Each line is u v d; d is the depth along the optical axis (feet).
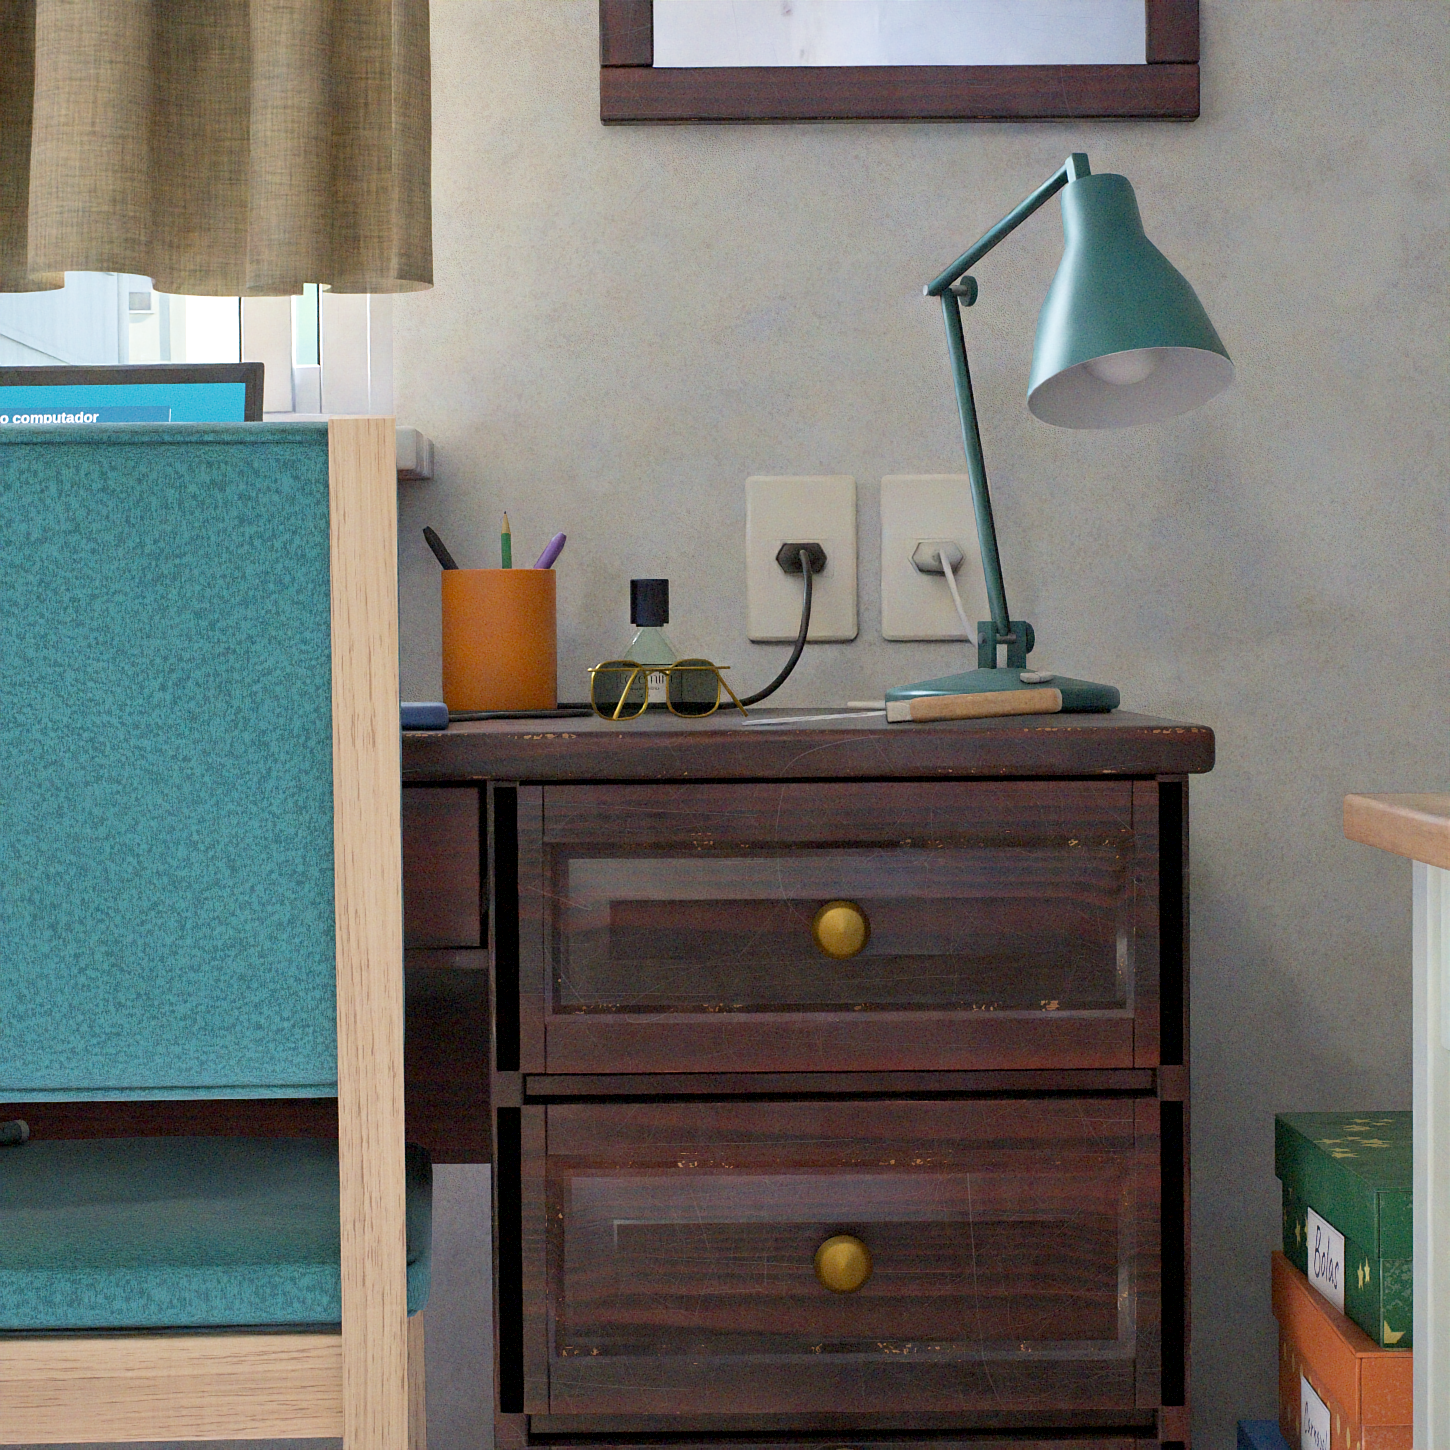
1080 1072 7.063
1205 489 8.908
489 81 8.871
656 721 7.567
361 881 6.246
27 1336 6.369
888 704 7.159
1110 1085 7.064
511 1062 6.989
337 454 6.145
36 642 6.146
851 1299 7.013
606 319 8.887
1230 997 8.938
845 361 8.894
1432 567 8.917
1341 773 8.927
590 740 6.878
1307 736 8.925
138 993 6.253
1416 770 8.929
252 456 6.152
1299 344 8.902
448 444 8.892
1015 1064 6.997
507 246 8.881
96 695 6.166
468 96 8.872
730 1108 6.995
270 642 6.182
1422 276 8.900
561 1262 7.019
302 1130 8.764
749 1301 7.012
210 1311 6.350
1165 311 7.431
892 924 6.992
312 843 6.244
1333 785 8.928
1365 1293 6.588
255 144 8.057
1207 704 8.921
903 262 8.890
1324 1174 6.911
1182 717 8.921
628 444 8.895
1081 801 6.986
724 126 8.879
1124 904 7.001
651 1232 7.002
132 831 6.212
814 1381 7.008
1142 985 6.995
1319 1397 6.940
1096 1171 7.029
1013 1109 6.999
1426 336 8.904
